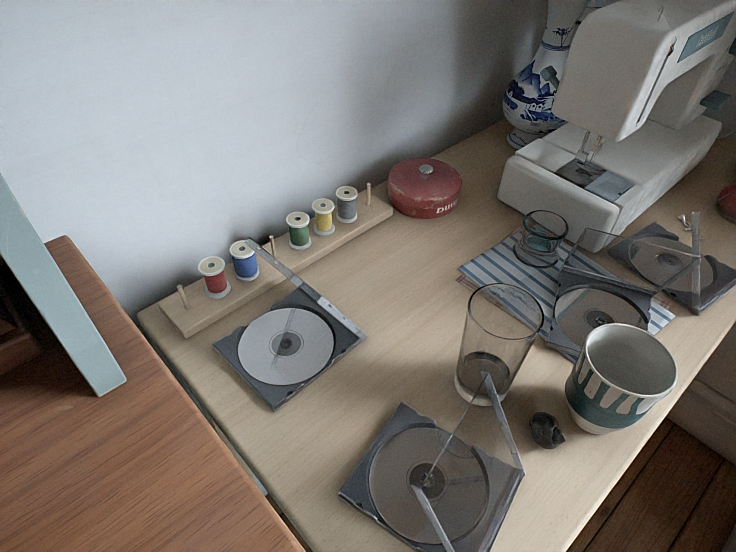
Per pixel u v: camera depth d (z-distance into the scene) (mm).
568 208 671
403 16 667
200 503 313
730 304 631
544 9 888
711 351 580
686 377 553
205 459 332
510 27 847
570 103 614
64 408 355
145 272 608
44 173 466
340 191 681
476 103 905
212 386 530
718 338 593
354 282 640
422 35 711
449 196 712
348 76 658
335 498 453
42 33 406
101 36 437
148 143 520
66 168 477
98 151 489
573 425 509
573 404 486
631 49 536
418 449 483
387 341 577
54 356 386
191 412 356
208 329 582
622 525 1147
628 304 618
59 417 350
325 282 639
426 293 630
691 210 763
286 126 633
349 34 621
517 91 802
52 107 441
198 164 575
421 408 518
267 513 310
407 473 466
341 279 644
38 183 468
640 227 732
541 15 892
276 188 680
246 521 306
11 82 410
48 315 311
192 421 351
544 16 901
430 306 616
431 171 725
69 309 318
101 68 450
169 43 479
